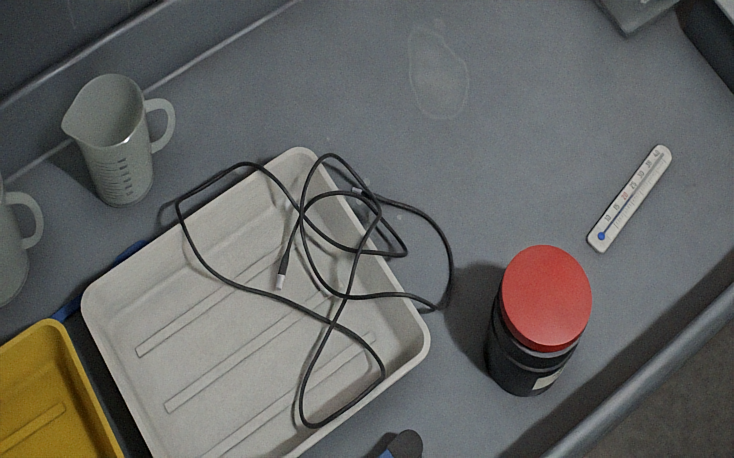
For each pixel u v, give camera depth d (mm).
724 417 2016
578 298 1059
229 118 1287
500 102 1325
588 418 1023
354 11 1372
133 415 1048
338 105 1306
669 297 1222
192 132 1275
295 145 1277
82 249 1196
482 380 1161
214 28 1303
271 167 1185
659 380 1122
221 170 1255
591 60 1366
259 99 1302
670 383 2042
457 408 1145
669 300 1220
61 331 1081
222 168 1256
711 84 1366
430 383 1156
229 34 1333
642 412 2011
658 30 1399
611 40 1384
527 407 1151
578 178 1285
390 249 1224
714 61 1367
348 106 1306
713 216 1275
